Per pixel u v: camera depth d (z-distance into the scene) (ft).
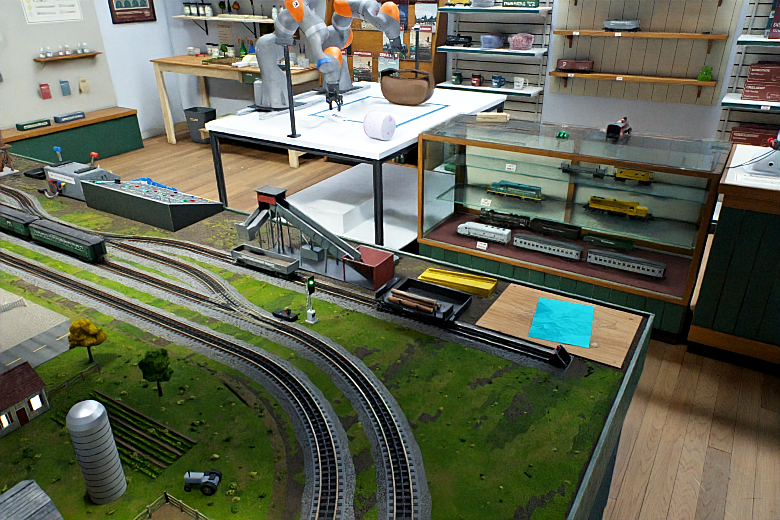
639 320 5.836
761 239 8.477
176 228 8.003
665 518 6.910
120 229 8.107
